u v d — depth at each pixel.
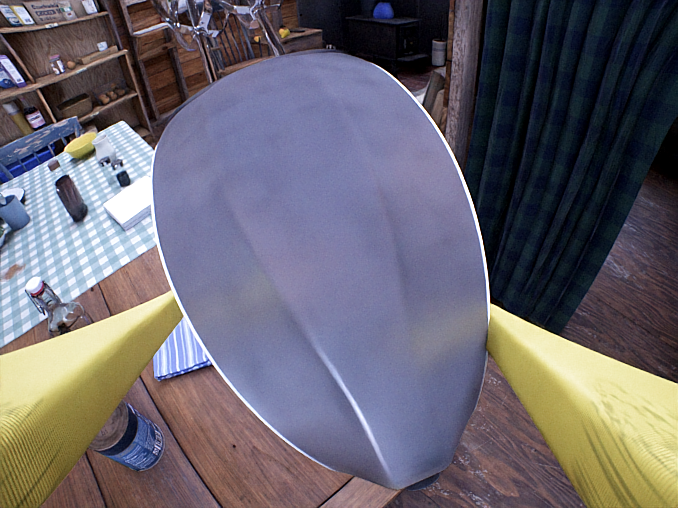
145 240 0.827
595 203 0.904
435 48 3.751
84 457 0.460
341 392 0.076
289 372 0.078
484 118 1.052
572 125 0.826
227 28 3.285
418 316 0.077
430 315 0.079
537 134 0.933
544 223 1.085
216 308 0.080
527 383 0.066
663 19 0.578
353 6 3.972
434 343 0.079
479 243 0.086
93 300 0.701
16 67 2.097
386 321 0.075
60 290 0.725
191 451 0.481
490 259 1.437
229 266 0.079
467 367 0.086
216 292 0.080
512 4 0.764
